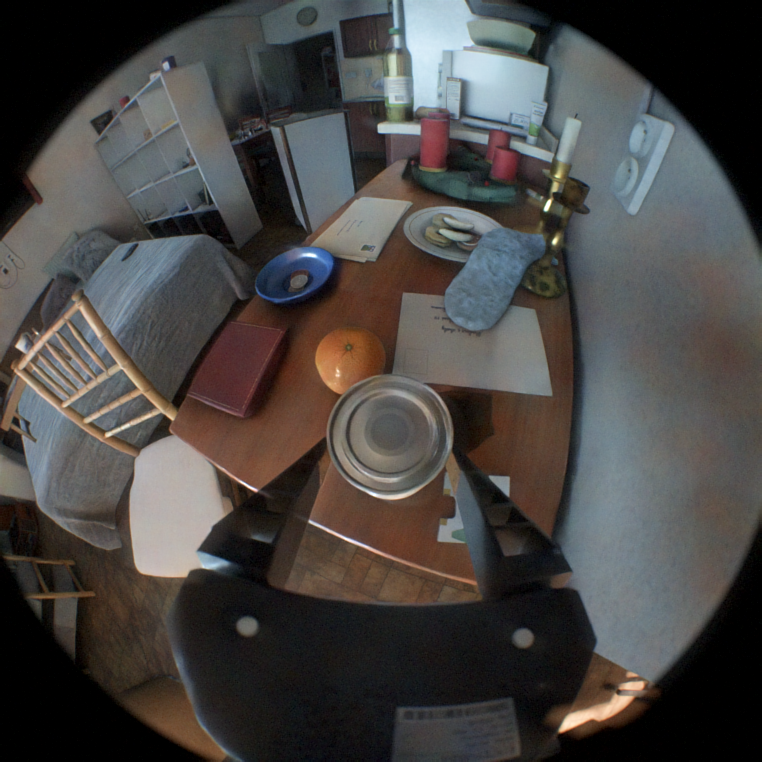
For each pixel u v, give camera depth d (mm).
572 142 176
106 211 1304
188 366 1149
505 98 437
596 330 227
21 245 610
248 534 92
